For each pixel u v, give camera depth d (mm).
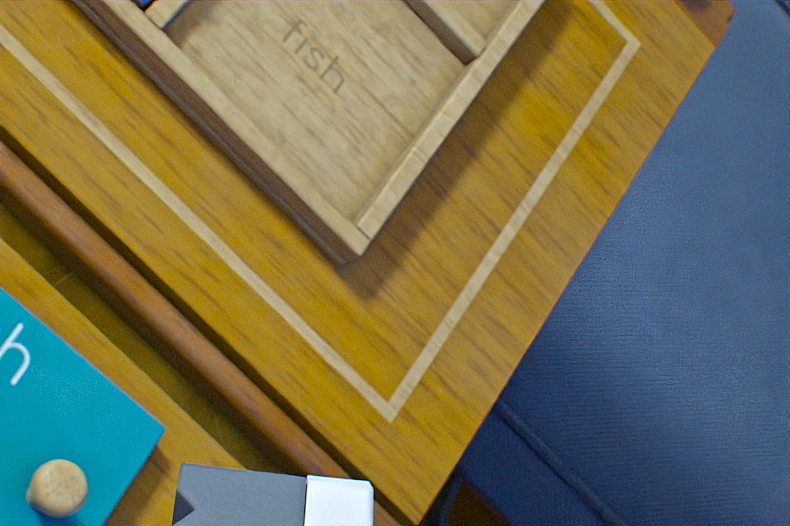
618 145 811
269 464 693
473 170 764
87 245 663
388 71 747
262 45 718
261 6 722
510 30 773
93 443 632
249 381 684
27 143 661
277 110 713
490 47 765
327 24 737
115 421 639
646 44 836
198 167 695
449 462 720
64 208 662
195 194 692
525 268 765
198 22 705
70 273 670
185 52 698
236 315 687
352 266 720
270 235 704
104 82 684
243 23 716
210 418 685
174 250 681
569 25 814
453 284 744
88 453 630
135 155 683
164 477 655
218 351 681
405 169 725
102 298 673
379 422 708
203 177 695
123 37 684
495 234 762
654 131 824
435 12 756
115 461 635
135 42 682
